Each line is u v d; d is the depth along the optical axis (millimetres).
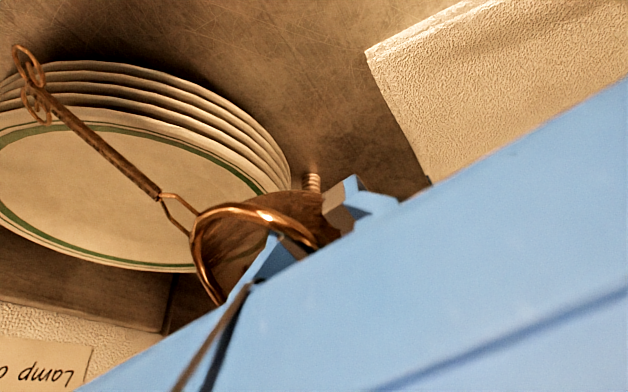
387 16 217
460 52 233
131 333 472
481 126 296
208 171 255
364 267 65
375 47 234
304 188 343
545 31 223
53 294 377
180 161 246
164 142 220
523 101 273
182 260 383
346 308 60
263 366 62
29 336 368
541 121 293
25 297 353
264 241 176
